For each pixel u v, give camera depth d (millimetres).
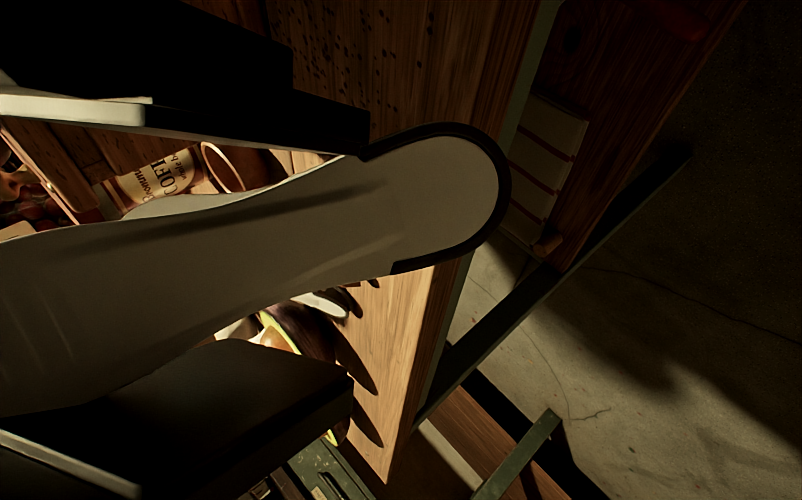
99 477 58
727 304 1070
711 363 1188
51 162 191
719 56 833
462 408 1932
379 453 552
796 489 1228
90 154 204
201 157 373
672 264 1107
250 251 78
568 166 633
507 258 1524
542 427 1803
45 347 69
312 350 396
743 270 1003
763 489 1303
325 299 329
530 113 623
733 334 1101
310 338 397
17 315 68
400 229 89
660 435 1471
